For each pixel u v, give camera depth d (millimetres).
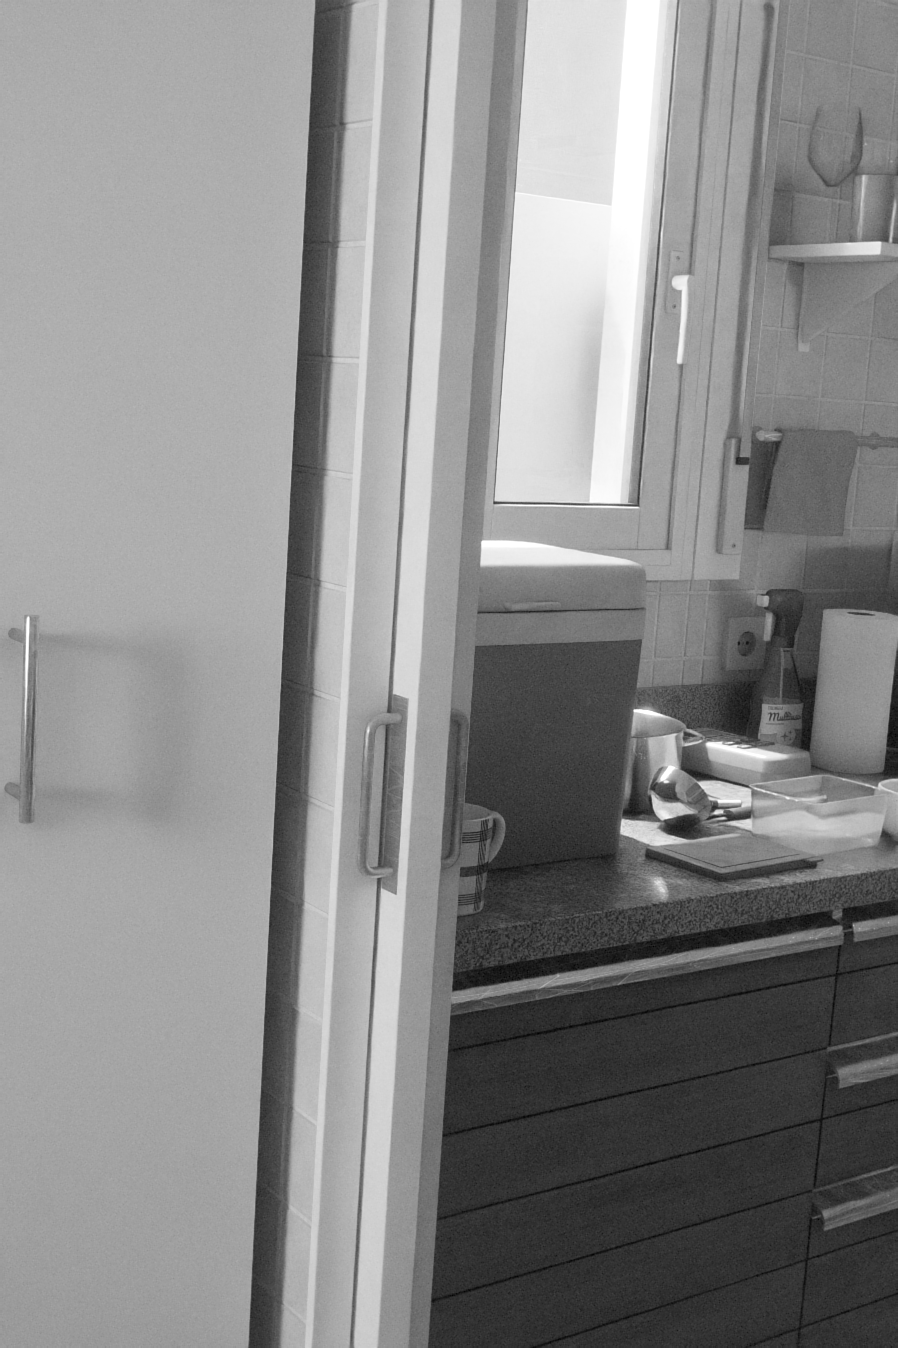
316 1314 1653
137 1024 1562
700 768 2518
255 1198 1752
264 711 1582
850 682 2588
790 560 2777
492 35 1486
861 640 2576
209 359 1495
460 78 1475
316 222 1586
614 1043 1899
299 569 1634
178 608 1517
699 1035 1972
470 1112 1800
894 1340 2271
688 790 2159
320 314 1586
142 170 1433
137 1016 1561
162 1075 1585
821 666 2625
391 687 1588
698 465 2629
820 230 2696
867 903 2066
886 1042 2174
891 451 2867
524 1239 1872
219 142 1467
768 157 2572
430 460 1524
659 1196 1978
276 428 1542
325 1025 1610
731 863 2009
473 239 1509
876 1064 2130
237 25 1459
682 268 2557
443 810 1592
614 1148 1926
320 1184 1631
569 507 2520
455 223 1496
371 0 1502
